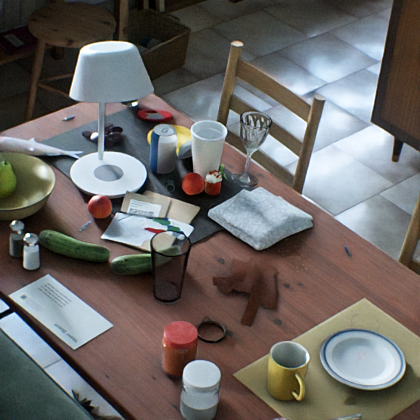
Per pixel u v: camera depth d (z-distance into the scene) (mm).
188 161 2903
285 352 2273
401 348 2406
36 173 2739
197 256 2603
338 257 2641
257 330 2419
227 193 2804
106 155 2867
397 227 4010
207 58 4876
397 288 2568
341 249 2666
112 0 5073
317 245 2671
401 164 4335
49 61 4749
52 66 4717
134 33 4830
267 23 5181
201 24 5121
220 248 2633
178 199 2768
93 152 2901
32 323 2393
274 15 5249
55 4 4193
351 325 2451
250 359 2347
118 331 2382
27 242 2470
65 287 2481
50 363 3339
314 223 2740
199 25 5112
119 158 2860
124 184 2770
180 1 5202
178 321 2282
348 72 4876
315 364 2346
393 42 4039
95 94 2571
